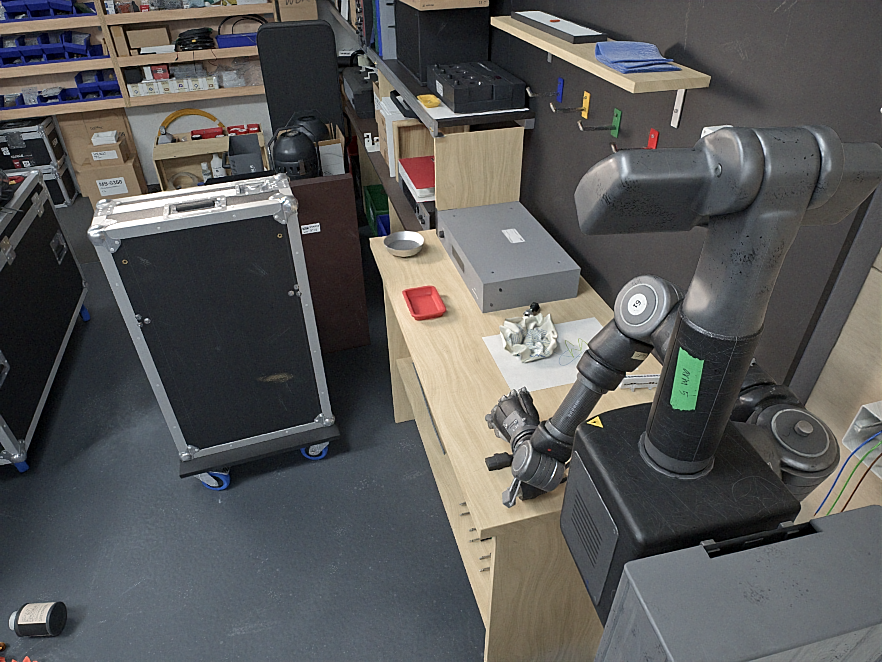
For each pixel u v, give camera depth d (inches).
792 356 36.91
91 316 114.96
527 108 69.24
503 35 73.18
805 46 31.99
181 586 68.99
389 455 85.05
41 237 96.50
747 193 14.61
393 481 81.24
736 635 15.30
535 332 53.67
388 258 67.59
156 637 64.09
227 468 78.49
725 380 18.22
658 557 17.21
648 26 45.12
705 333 17.53
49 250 98.82
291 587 68.80
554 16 56.87
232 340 69.39
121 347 106.71
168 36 143.73
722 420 19.45
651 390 48.98
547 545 42.03
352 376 99.22
